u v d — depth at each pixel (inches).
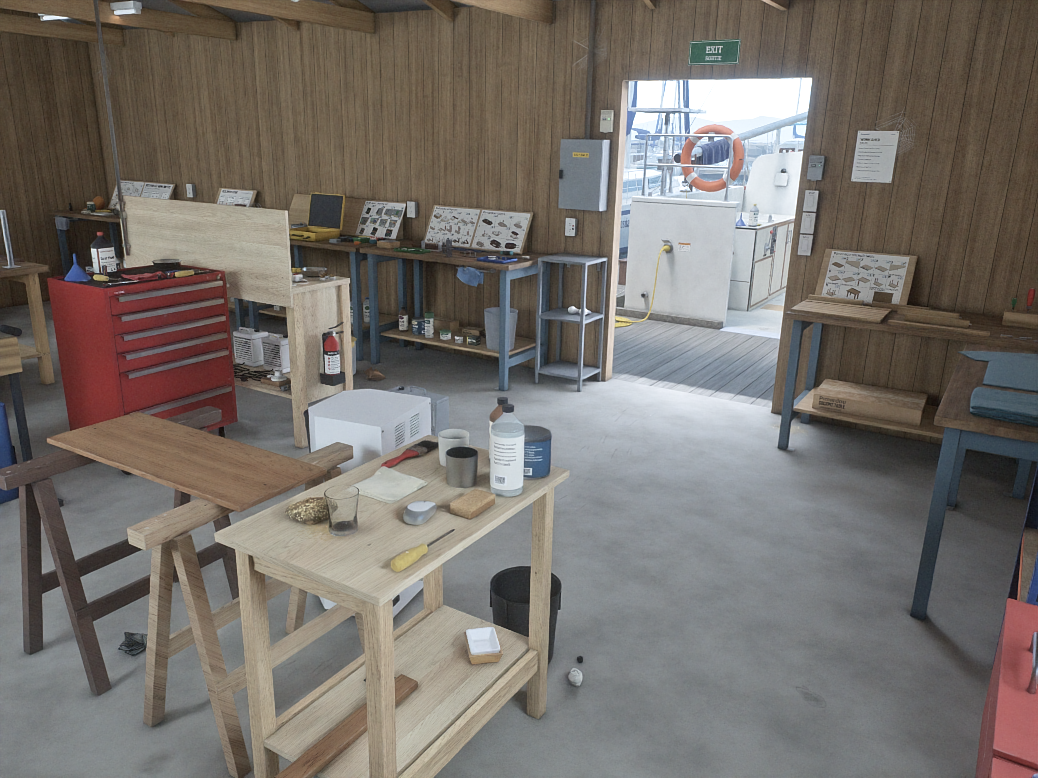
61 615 116.64
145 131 313.90
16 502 151.02
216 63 285.20
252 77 277.86
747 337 291.11
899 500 160.61
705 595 125.36
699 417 205.80
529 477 87.12
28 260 314.03
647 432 194.38
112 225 334.05
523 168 231.43
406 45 242.17
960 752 94.54
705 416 206.65
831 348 198.77
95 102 325.25
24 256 312.55
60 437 102.96
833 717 99.59
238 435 186.35
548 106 222.77
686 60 200.45
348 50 253.83
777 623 118.58
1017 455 108.92
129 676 104.03
